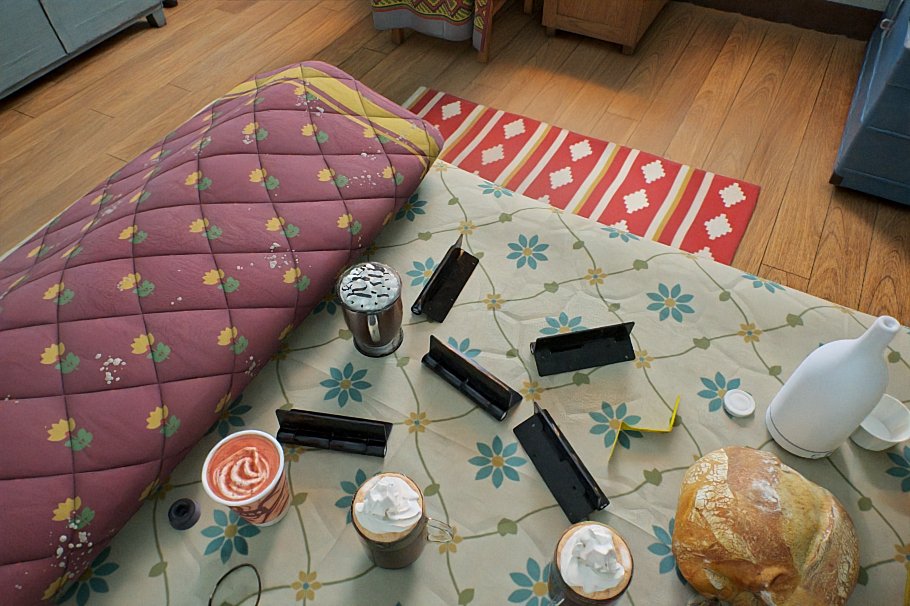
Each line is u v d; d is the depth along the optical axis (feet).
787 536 2.138
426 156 3.517
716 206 6.031
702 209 6.015
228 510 2.555
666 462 2.652
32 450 2.256
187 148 3.270
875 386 2.267
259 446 2.352
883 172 5.747
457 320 3.154
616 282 3.274
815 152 6.558
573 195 6.178
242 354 2.644
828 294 5.339
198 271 2.769
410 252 3.462
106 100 7.420
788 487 2.242
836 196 6.120
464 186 3.770
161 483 2.433
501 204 3.647
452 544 2.452
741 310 3.119
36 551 2.100
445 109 7.134
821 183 6.245
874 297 5.310
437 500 2.565
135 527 2.518
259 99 3.461
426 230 3.568
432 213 3.642
